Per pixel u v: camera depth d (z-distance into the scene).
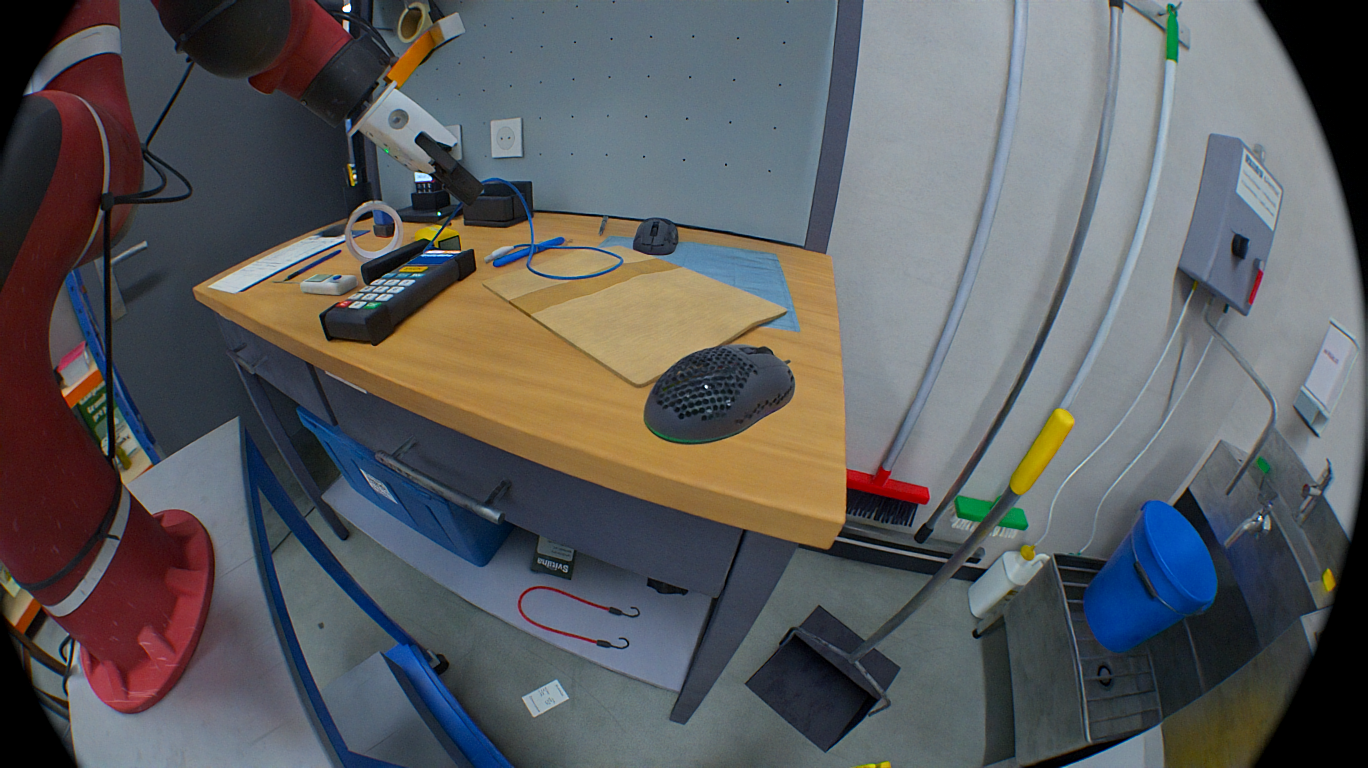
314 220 0.904
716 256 0.574
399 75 0.290
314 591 0.851
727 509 0.230
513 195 0.670
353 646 0.758
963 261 0.634
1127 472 0.651
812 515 0.212
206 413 0.662
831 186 0.593
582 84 0.634
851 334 0.796
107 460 0.116
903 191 0.616
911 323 0.736
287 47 0.156
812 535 0.219
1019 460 0.781
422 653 0.692
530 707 0.744
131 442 0.825
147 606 0.101
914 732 0.671
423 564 0.825
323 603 0.830
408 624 0.858
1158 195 0.363
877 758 0.633
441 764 0.404
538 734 0.691
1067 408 0.618
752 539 0.283
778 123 0.579
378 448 0.441
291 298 0.420
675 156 0.665
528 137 0.722
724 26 0.511
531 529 0.389
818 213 0.625
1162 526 0.442
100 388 0.690
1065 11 0.289
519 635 0.899
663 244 0.553
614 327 0.362
